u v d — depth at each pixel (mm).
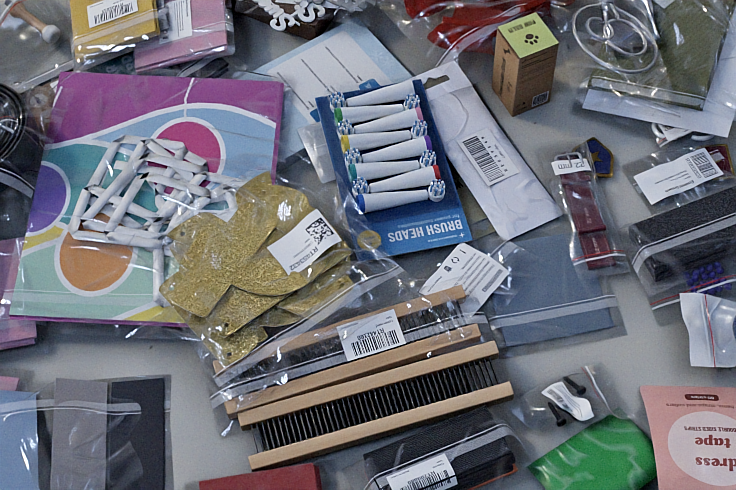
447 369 937
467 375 934
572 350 967
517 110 1083
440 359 938
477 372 935
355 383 933
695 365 941
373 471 887
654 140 1071
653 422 921
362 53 1112
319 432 935
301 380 939
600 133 1076
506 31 1040
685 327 975
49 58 1133
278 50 1133
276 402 929
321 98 1079
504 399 925
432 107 1077
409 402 946
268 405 928
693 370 956
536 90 1072
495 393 923
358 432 914
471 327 952
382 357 944
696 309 967
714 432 909
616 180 1050
